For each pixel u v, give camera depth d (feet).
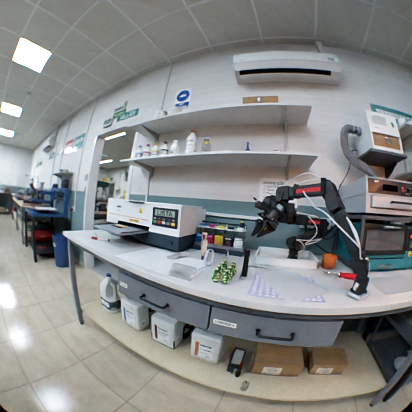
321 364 1.651
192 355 2.531
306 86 3.692
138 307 3.187
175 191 5.076
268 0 2.281
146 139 5.747
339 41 2.779
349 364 1.495
